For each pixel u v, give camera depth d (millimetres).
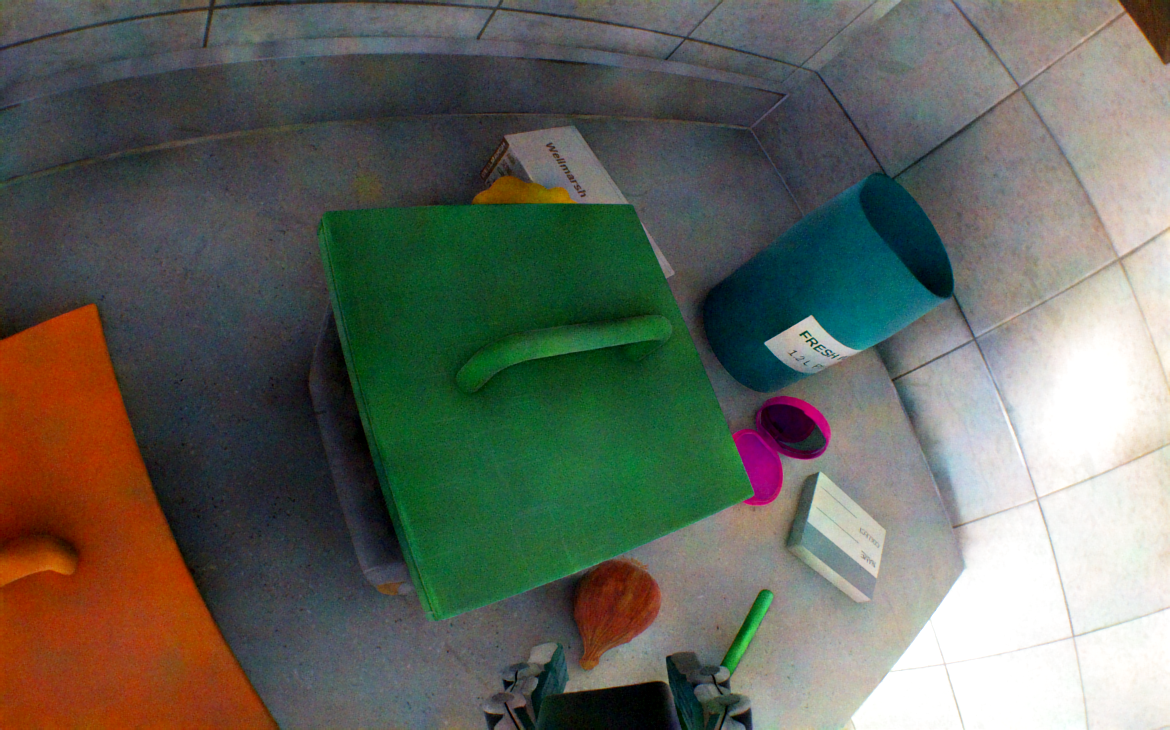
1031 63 458
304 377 331
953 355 623
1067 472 530
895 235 459
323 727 260
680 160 596
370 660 289
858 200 367
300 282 350
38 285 254
